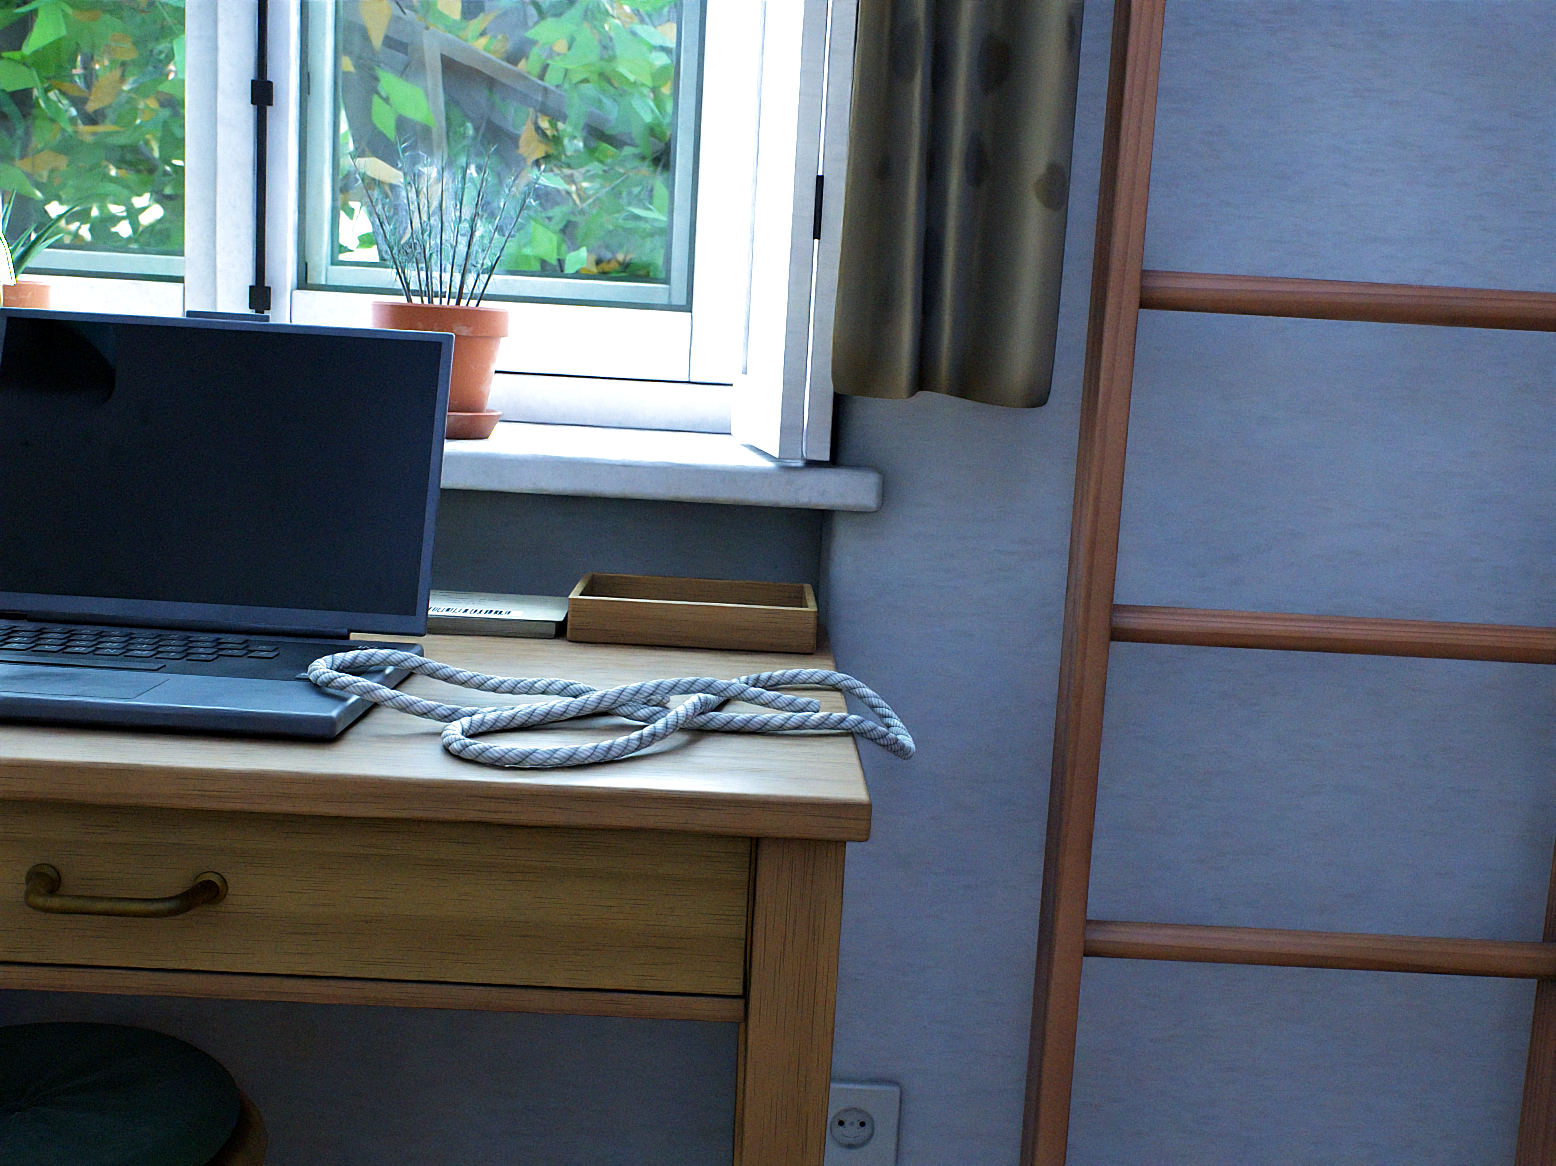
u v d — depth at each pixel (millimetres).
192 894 892
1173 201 1383
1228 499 1420
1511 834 1466
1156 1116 1499
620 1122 1683
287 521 1165
